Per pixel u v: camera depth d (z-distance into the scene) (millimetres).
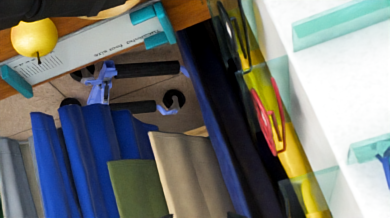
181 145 1129
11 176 1177
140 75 2290
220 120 1051
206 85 1132
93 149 1278
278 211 994
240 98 1218
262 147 1153
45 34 769
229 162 968
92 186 1196
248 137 1067
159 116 3044
